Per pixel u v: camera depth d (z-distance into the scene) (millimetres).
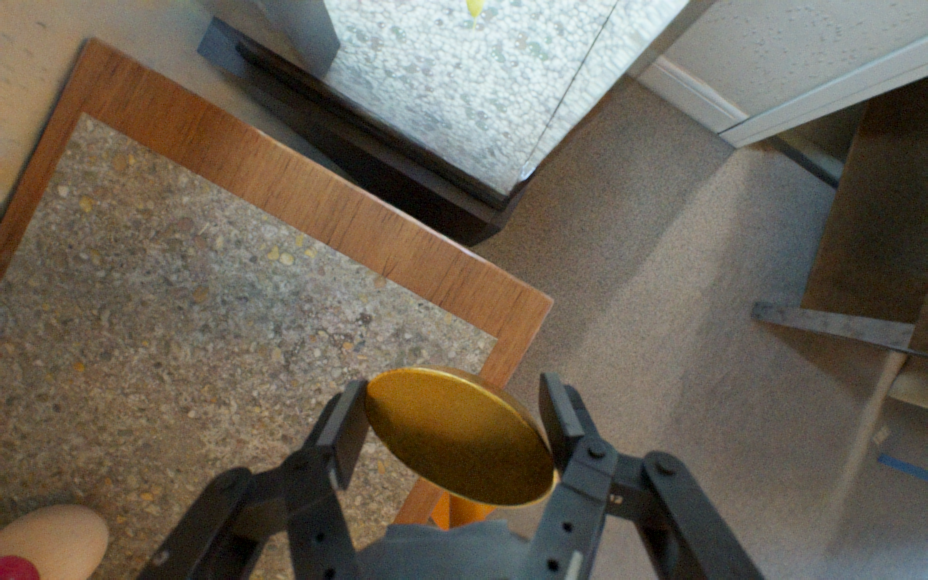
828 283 991
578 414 121
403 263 276
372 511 294
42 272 258
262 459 283
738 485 1222
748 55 818
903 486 1269
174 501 282
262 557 292
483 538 78
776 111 899
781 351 1181
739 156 1102
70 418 270
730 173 1106
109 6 261
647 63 975
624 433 1172
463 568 72
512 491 119
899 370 1219
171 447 277
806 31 709
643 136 1075
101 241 258
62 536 247
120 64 248
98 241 258
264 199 264
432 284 279
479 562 73
